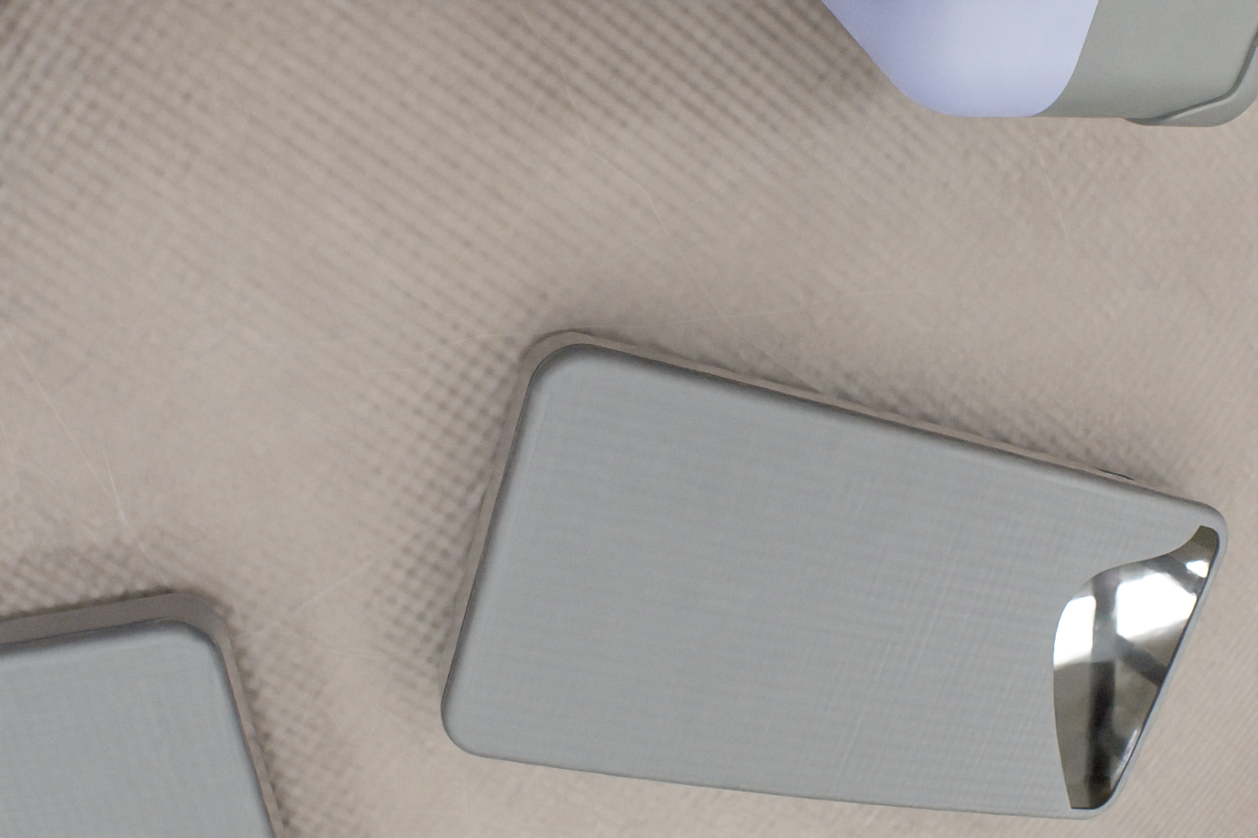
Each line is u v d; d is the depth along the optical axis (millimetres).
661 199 181
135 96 159
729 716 190
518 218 177
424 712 195
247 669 186
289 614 185
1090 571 199
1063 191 196
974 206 193
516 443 171
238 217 167
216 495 177
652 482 176
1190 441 217
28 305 163
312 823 196
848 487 183
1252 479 223
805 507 183
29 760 165
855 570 188
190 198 165
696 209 182
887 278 193
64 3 153
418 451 183
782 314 190
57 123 157
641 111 177
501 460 178
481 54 169
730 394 175
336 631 187
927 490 187
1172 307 208
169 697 168
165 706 168
